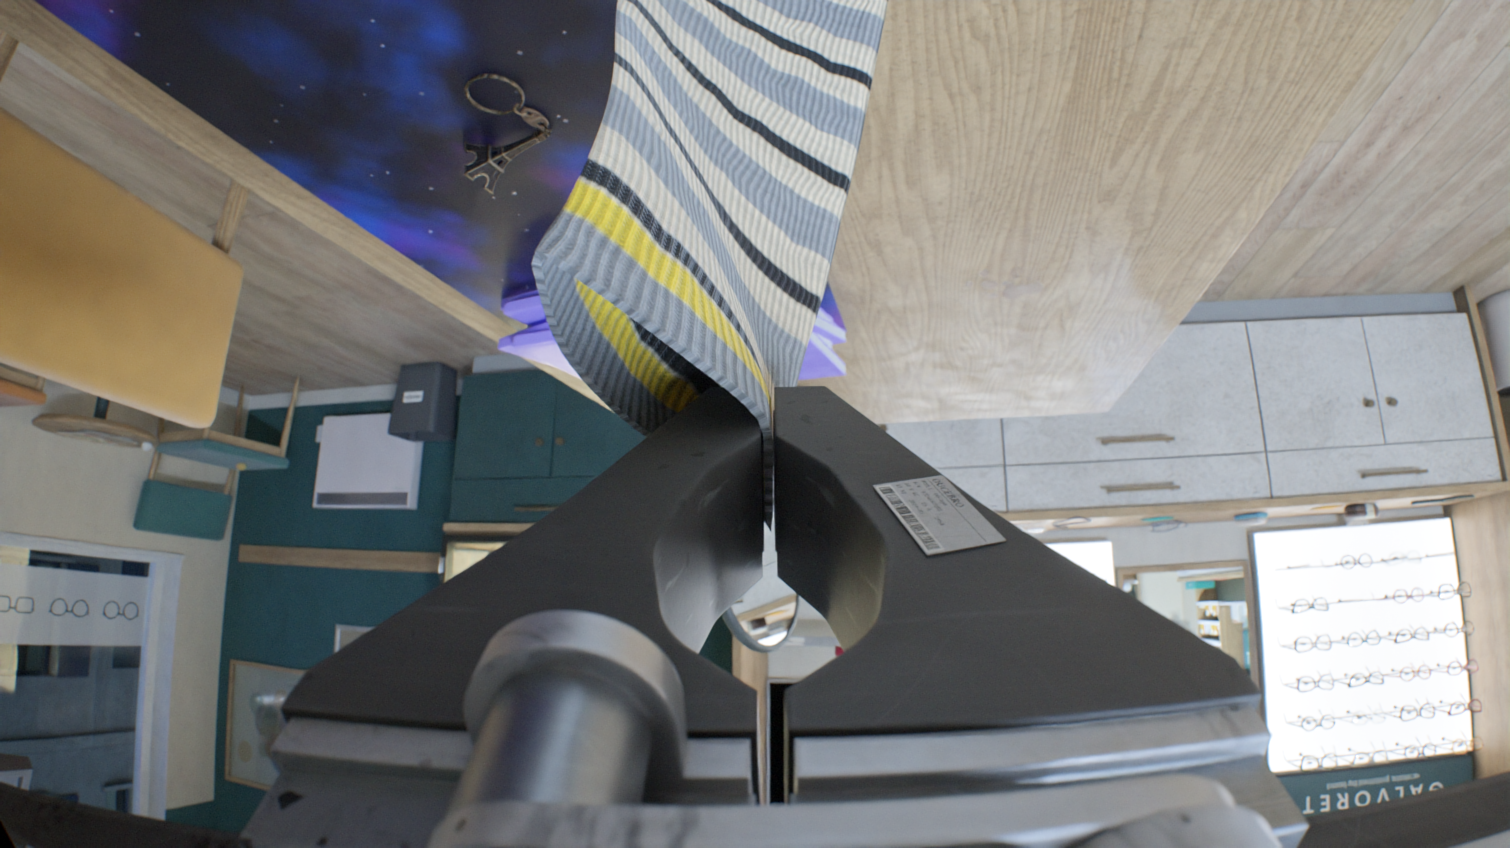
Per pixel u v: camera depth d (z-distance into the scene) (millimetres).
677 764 54
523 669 50
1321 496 2191
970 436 2518
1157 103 361
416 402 3148
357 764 54
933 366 803
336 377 3422
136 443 2653
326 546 3403
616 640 52
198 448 2881
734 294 133
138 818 53
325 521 3439
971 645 68
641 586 77
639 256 106
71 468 2690
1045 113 376
